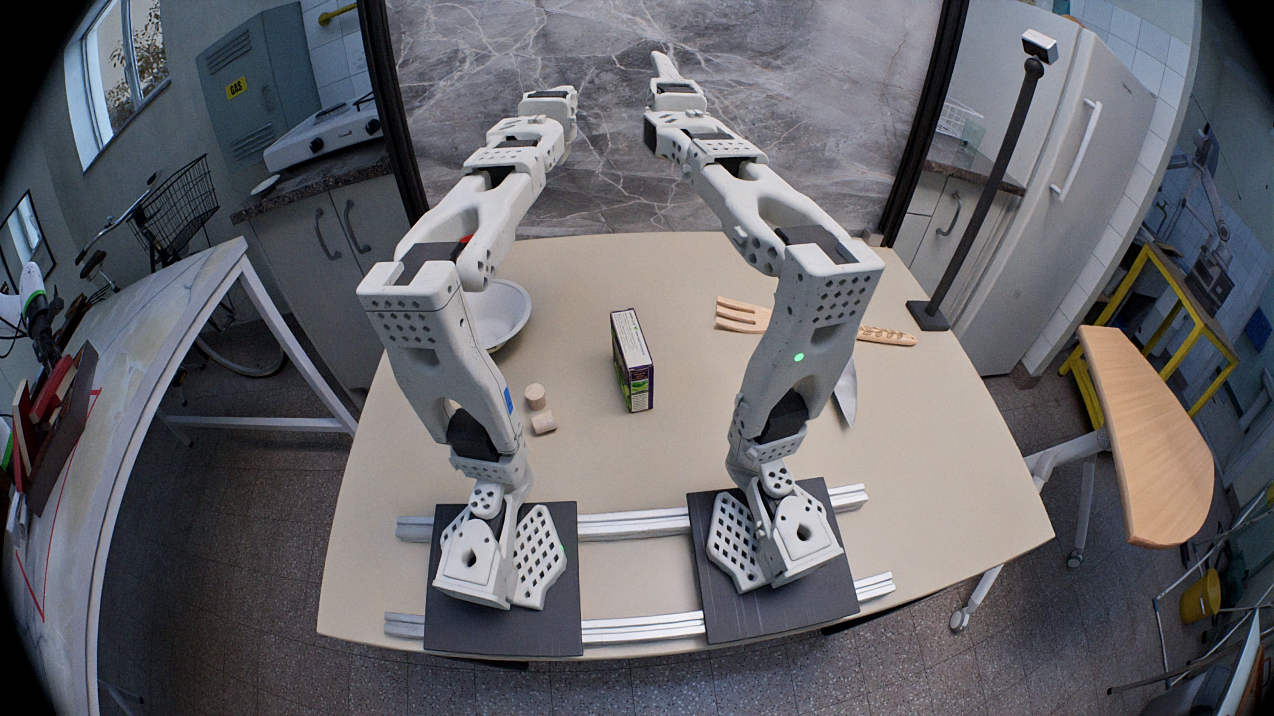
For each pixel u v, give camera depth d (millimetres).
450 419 268
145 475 998
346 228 798
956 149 918
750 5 409
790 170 617
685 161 288
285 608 866
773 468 315
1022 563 1027
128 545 757
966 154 907
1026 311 1197
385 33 357
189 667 597
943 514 390
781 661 920
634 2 402
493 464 278
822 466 429
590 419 459
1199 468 421
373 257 877
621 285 600
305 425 1045
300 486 1133
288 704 677
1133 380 595
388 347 195
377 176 691
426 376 212
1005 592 974
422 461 415
